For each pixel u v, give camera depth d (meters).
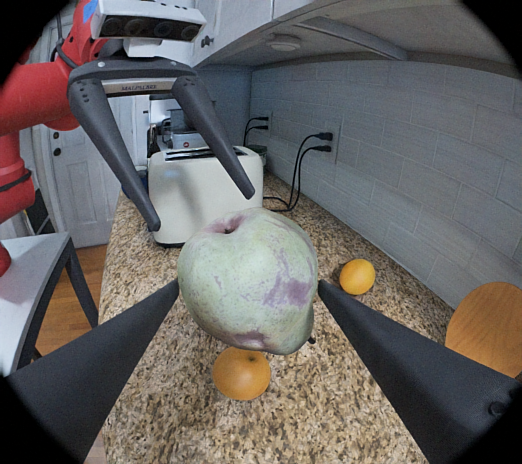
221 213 0.577
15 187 0.419
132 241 0.587
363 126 0.613
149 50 0.158
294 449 0.223
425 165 0.470
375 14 0.272
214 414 0.260
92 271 1.808
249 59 0.913
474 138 0.346
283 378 0.317
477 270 0.379
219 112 1.239
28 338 0.305
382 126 0.555
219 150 0.178
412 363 0.053
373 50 0.425
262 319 0.111
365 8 0.234
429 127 0.437
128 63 0.155
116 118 1.744
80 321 1.349
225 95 1.207
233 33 0.483
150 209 0.123
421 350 0.057
